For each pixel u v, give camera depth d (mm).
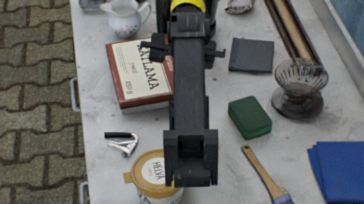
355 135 1373
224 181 1293
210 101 1455
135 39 1548
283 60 1549
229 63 1525
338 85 1484
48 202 2318
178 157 1028
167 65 1478
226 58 1559
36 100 2694
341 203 1241
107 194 1276
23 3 3184
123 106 1406
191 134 981
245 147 1349
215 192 1274
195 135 982
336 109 1429
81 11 1706
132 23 1581
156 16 1574
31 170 2426
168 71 1463
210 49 1310
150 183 1208
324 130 1385
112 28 1597
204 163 1004
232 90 1479
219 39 1611
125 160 1337
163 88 1424
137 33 1635
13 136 2552
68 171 2419
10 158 2471
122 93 1415
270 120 1365
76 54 1582
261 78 1506
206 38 1129
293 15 1651
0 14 3124
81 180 2388
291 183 1285
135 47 1526
